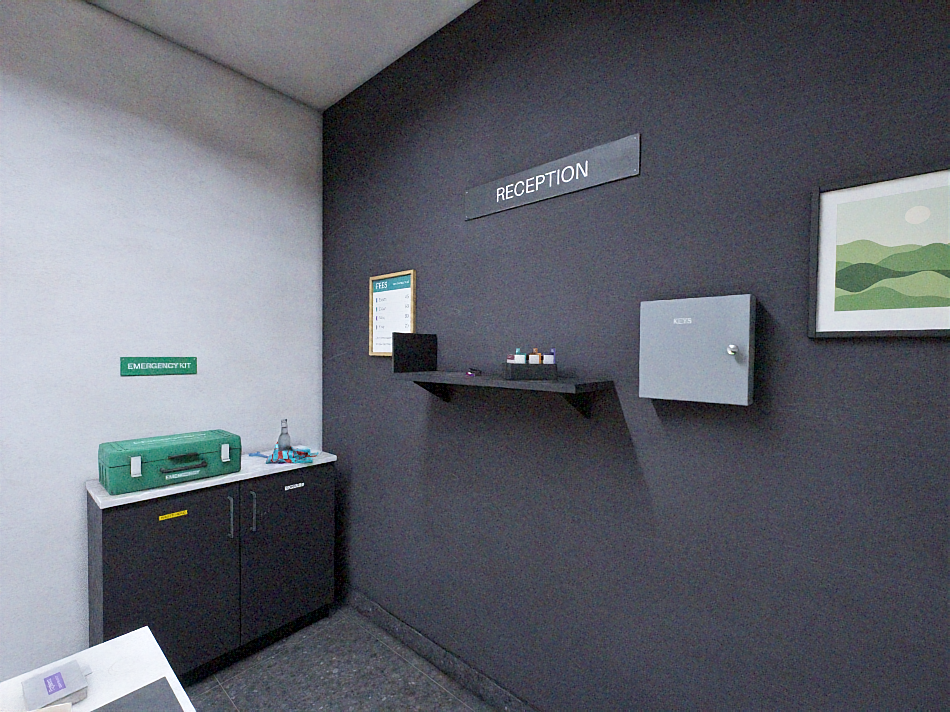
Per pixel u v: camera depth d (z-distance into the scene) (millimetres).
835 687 978
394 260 2020
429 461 1876
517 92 1542
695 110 1156
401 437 2002
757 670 1077
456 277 1754
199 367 1998
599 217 1341
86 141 1683
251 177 2153
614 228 1309
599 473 1351
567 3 1405
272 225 2237
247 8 1702
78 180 1668
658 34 1217
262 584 1896
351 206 2253
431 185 1846
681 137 1180
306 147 2368
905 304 890
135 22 1780
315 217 2418
